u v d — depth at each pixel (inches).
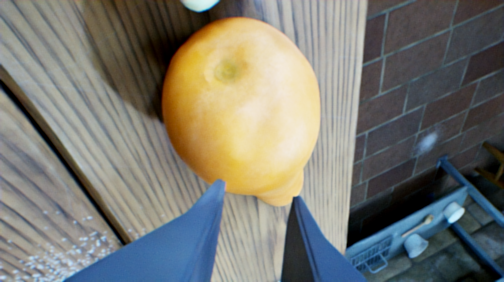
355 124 11.10
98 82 7.04
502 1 60.76
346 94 10.13
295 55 6.55
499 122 86.27
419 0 52.58
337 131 10.92
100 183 8.45
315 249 4.18
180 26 7.05
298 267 4.42
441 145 80.90
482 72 70.51
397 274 87.09
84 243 9.38
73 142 7.56
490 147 88.38
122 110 7.58
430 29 57.07
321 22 8.35
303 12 7.99
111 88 7.21
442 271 87.20
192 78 6.23
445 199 79.76
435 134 76.90
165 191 9.44
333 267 3.96
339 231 14.90
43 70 6.57
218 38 6.34
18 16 6.06
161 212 9.84
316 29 8.40
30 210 8.13
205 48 6.33
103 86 7.12
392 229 77.33
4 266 8.79
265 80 6.25
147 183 9.03
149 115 7.91
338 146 11.39
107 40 6.67
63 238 8.99
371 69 56.70
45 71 6.59
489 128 85.93
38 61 6.47
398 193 86.03
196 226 3.96
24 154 7.32
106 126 7.65
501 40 67.06
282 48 6.42
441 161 84.25
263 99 6.26
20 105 7.28
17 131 7.01
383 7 50.49
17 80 6.52
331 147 11.27
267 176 6.92
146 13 6.67
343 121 10.77
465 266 87.71
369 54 54.61
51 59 6.52
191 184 9.67
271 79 6.27
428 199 94.06
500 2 60.68
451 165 83.60
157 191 9.32
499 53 69.16
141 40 6.90
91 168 8.11
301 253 4.36
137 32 6.79
